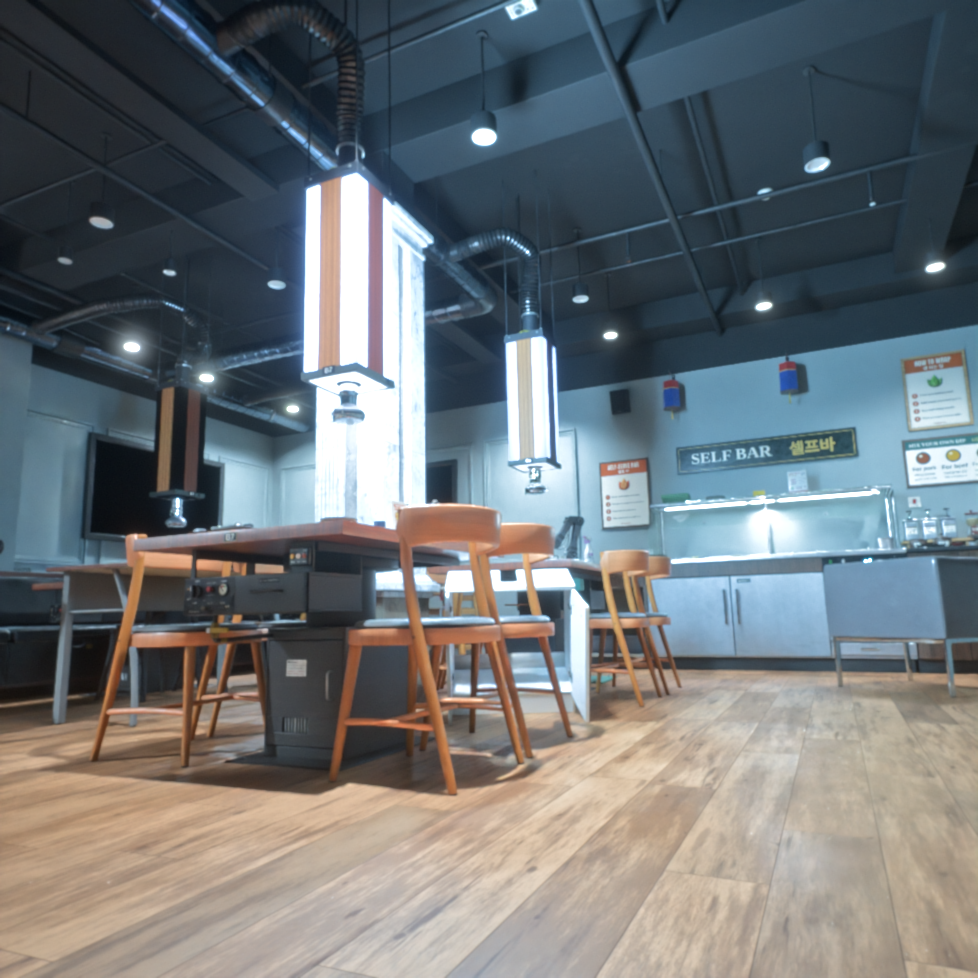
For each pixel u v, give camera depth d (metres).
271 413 7.861
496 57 3.739
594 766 2.212
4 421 5.534
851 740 2.576
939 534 5.464
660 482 6.800
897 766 2.148
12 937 1.119
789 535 6.261
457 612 4.687
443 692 4.455
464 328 6.529
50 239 5.206
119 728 3.297
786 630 5.489
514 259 5.434
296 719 2.645
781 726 2.904
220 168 4.112
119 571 3.501
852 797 1.805
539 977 0.943
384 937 1.070
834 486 6.165
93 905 1.230
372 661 2.543
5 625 5.236
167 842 1.563
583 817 1.665
